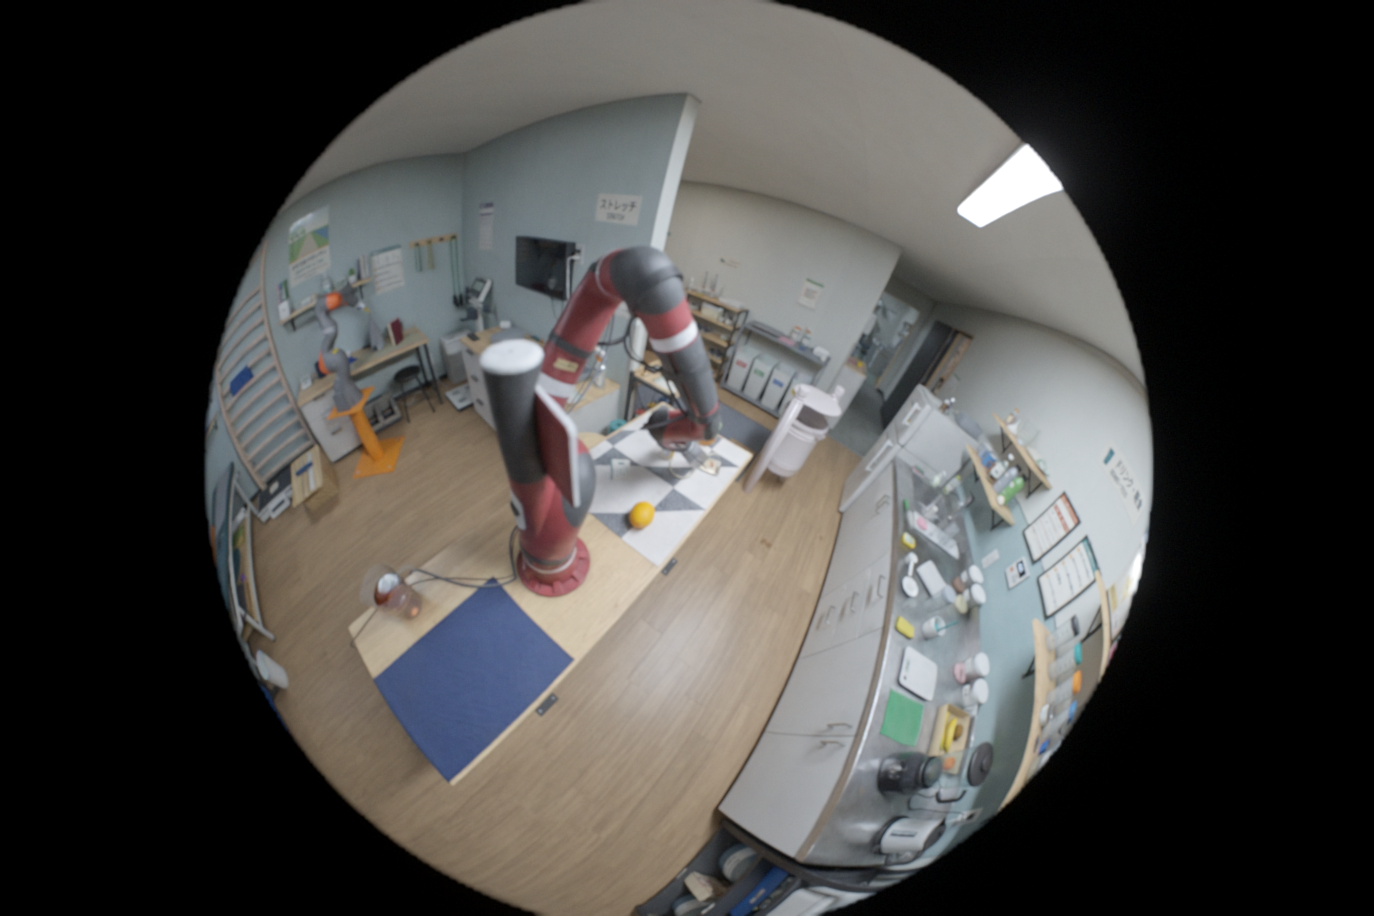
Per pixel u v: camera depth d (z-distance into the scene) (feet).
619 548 2.698
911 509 4.737
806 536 7.328
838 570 5.786
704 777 3.127
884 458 6.568
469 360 6.080
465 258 6.527
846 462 10.349
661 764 3.216
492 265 5.965
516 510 1.620
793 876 0.988
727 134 3.255
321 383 3.923
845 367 9.912
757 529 7.164
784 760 2.619
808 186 4.947
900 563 3.699
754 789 2.484
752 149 3.716
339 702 1.797
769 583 6.128
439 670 1.474
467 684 1.491
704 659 4.702
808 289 8.897
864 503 6.637
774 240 8.530
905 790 1.134
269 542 2.577
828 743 2.278
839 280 8.131
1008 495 3.149
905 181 2.357
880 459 6.824
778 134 2.697
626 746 3.347
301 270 2.212
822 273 8.323
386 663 1.301
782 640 5.198
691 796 2.848
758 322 10.386
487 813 1.796
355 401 4.282
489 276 6.275
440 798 1.622
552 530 1.756
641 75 1.543
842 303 8.514
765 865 1.229
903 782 1.211
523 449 1.289
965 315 8.087
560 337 1.752
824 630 4.577
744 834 1.940
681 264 10.970
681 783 3.008
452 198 4.944
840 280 8.111
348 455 5.326
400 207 3.829
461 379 8.626
